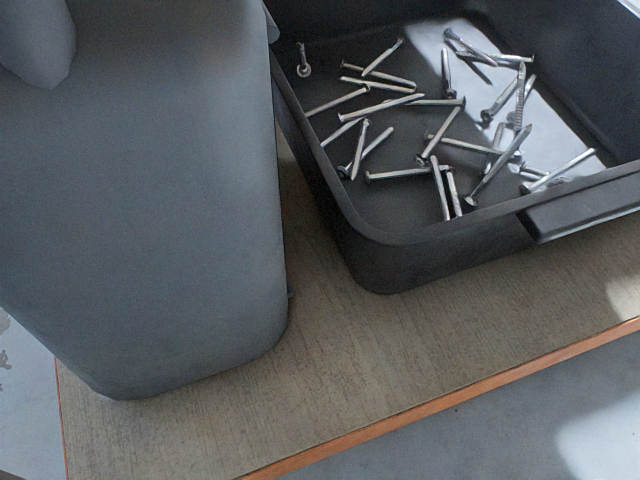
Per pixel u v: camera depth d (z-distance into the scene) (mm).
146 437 355
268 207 260
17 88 157
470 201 464
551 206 339
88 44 161
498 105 533
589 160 505
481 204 471
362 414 367
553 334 405
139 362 317
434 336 402
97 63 161
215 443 354
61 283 230
